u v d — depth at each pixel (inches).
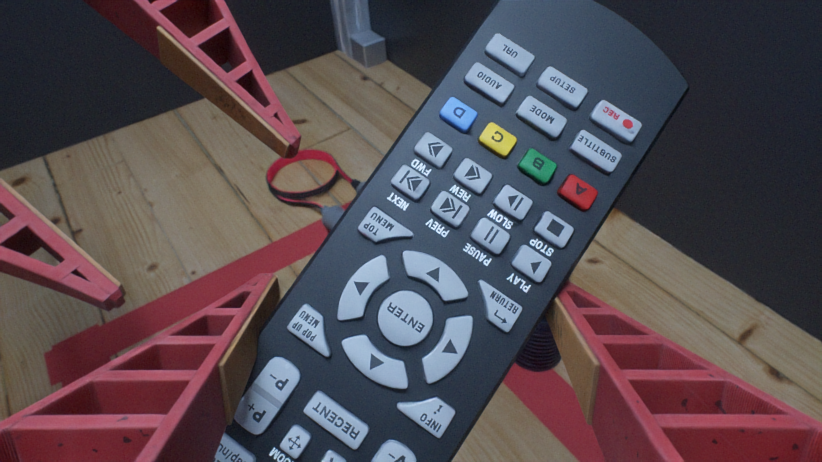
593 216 5.38
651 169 19.33
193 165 25.50
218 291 19.86
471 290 5.27
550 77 5.53
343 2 29.77
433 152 5.40
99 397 4.06
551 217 5.33
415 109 27.78
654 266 19.45
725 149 16.69
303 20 30.69
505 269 5.30
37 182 25.28
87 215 23.39
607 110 5.48
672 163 18.49
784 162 15.41
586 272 19.44
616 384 3.92
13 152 25.93
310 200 23.20
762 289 17.79
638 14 17.11
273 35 30.15
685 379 3.99
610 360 4.22
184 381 4.01
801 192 15.39
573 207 5.40
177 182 24.65
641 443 3.49
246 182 24.35
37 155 26.59
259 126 5.85
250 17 28.87
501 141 5.42
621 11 17.56
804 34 13.64
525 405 16.00
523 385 16.45
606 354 4.31
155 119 28.60
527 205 5.34
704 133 17.03
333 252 5.32
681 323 17.69
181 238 22.01
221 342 4.51
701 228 18.69
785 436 3.50
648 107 5.56
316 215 22.49
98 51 25.65
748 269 17.88
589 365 4.35
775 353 16.74
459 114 5.47
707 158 17.32
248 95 5.81
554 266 5.30
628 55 5.65
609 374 4.05
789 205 15.83
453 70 5.62
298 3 29.98
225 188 24.13
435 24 26.25
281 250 21.15
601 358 4.25
